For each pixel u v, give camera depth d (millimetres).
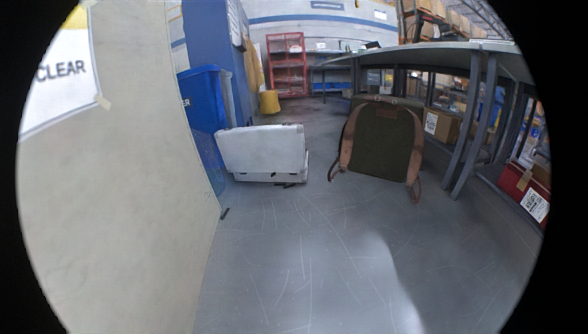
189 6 847
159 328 211
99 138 184
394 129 709
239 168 899
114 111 217
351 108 790
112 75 188
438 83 2237
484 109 336
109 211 201
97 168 181
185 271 410
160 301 261
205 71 812
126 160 263
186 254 443
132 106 272
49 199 73
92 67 128
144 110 318
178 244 416
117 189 231
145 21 226
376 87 2544
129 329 135
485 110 332
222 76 1079
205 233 602
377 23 3357
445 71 836
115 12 119
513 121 327
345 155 825
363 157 896
